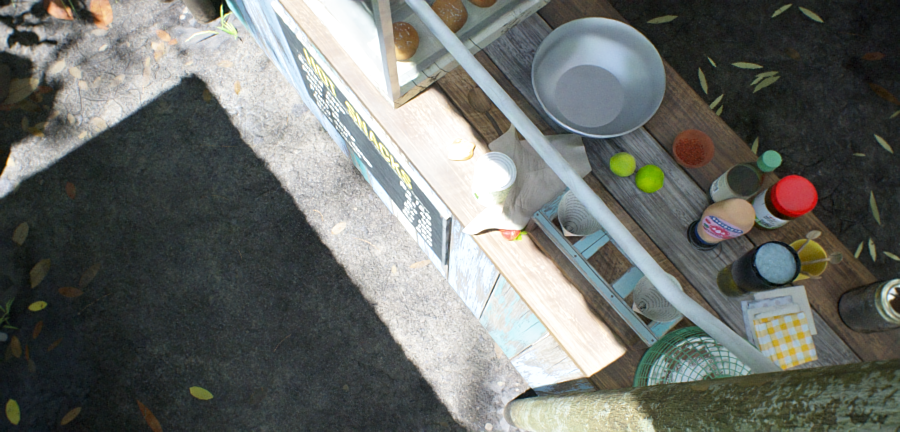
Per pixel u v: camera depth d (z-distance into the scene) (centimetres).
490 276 140.7
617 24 130.2
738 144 132.5
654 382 119.0
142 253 214.5
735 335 56.3
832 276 125.4
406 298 210.7
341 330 208.0
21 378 203.9
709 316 58.2
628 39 131.6
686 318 123.2
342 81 142.1
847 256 126.4
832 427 33.1
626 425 69.0
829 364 121.0
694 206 129.0
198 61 232.9
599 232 116.8
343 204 219.0
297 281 212.1
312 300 210.5
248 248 215.0
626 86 134.6
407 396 202.6
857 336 122.4
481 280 152.9
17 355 205.5
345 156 223.5
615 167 127.5
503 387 203.0
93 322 208.5
